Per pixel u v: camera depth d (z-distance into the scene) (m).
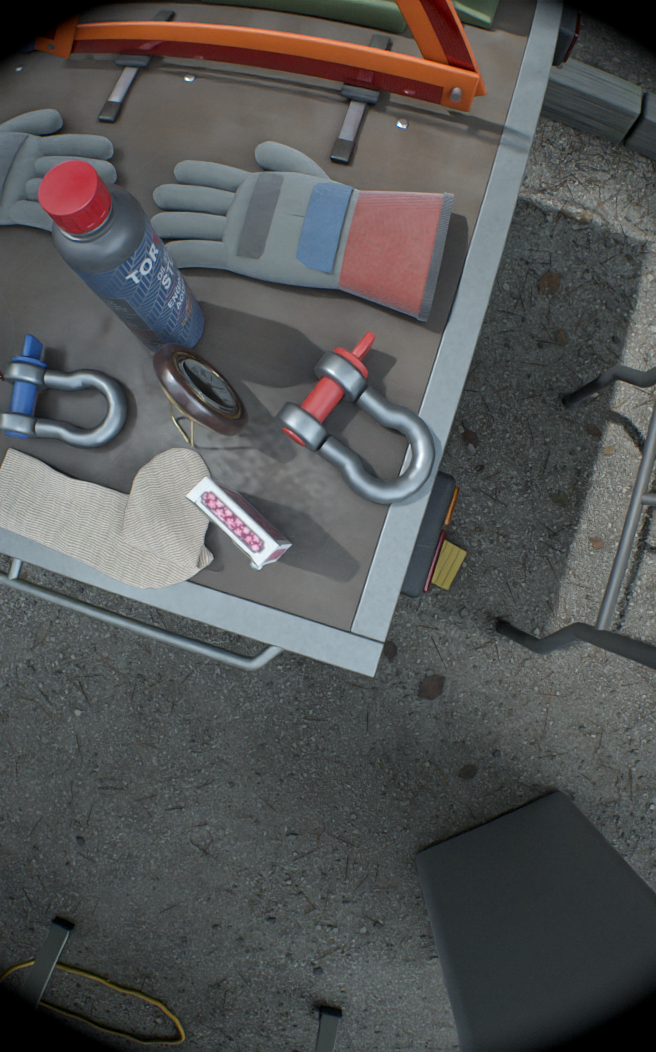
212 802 1.007
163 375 0.315
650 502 0.638
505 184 0.414
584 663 1.012
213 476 0.407
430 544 0.462
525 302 1.040
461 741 1.008
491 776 1.005
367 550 0.404
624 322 1.037
